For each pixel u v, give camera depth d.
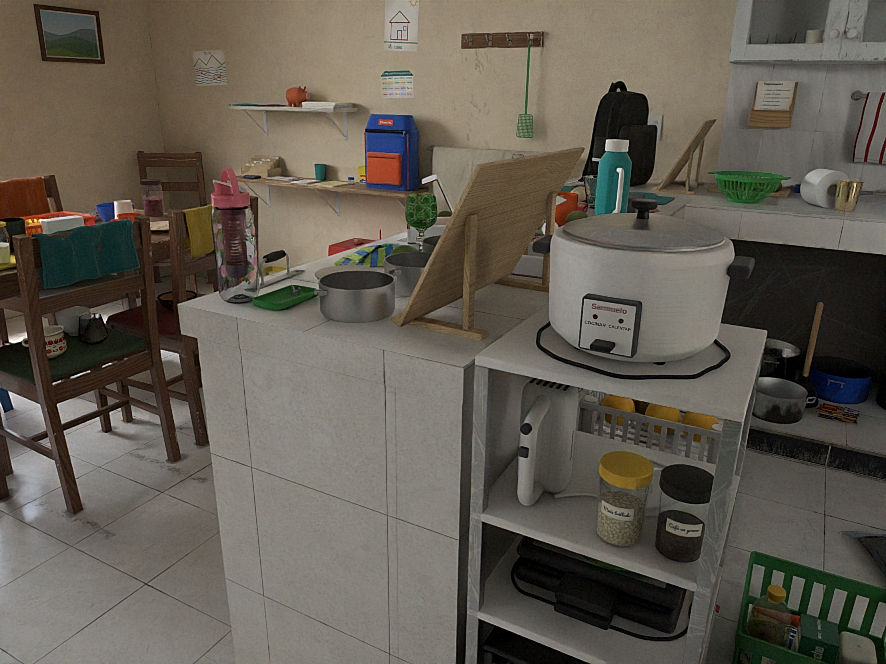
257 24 4.038
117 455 2.513
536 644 1.146
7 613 1.753
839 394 2.767
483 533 1.063
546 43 3.255
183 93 4.488
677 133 3.088
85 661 1.610
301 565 1.304
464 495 1.077
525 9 3.256
